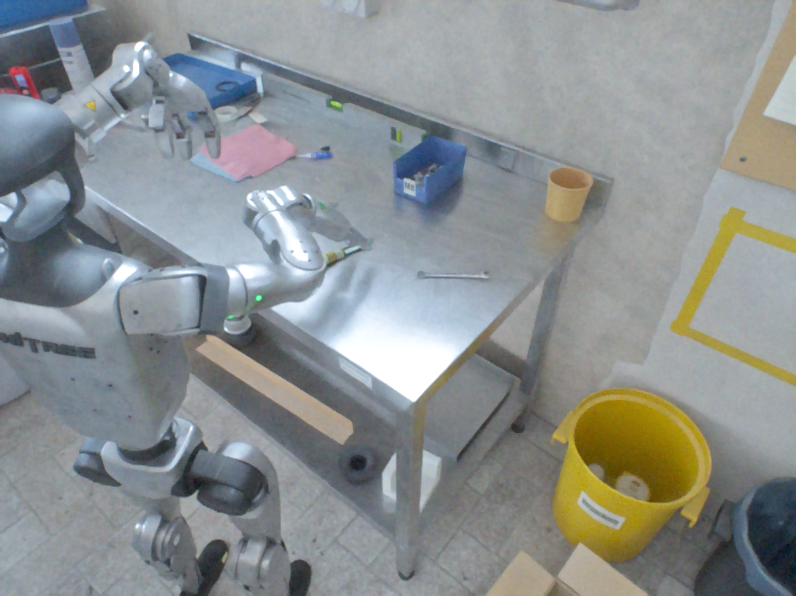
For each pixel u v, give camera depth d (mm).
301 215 893
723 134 1042
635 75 1086
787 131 961
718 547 1360
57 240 618
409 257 1107
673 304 1303
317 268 777
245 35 1764
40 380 716
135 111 1585
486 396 1627
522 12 1161
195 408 1873
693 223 1168
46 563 1507
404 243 1140
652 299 1329
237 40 1803
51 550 1532
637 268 1311
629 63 1081
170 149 903
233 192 1279
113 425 765
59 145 567
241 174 1321
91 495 1648
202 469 916
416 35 1358
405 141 1416
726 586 1274
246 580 1124
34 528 1577
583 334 1527
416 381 882
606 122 1172
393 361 912
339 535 1561
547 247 1130
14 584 1468
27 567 1499
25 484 1674
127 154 1407
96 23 1905
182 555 1261
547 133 1273
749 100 974
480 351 1858
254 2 1658
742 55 958
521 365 1762
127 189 1289
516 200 1254
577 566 1330
